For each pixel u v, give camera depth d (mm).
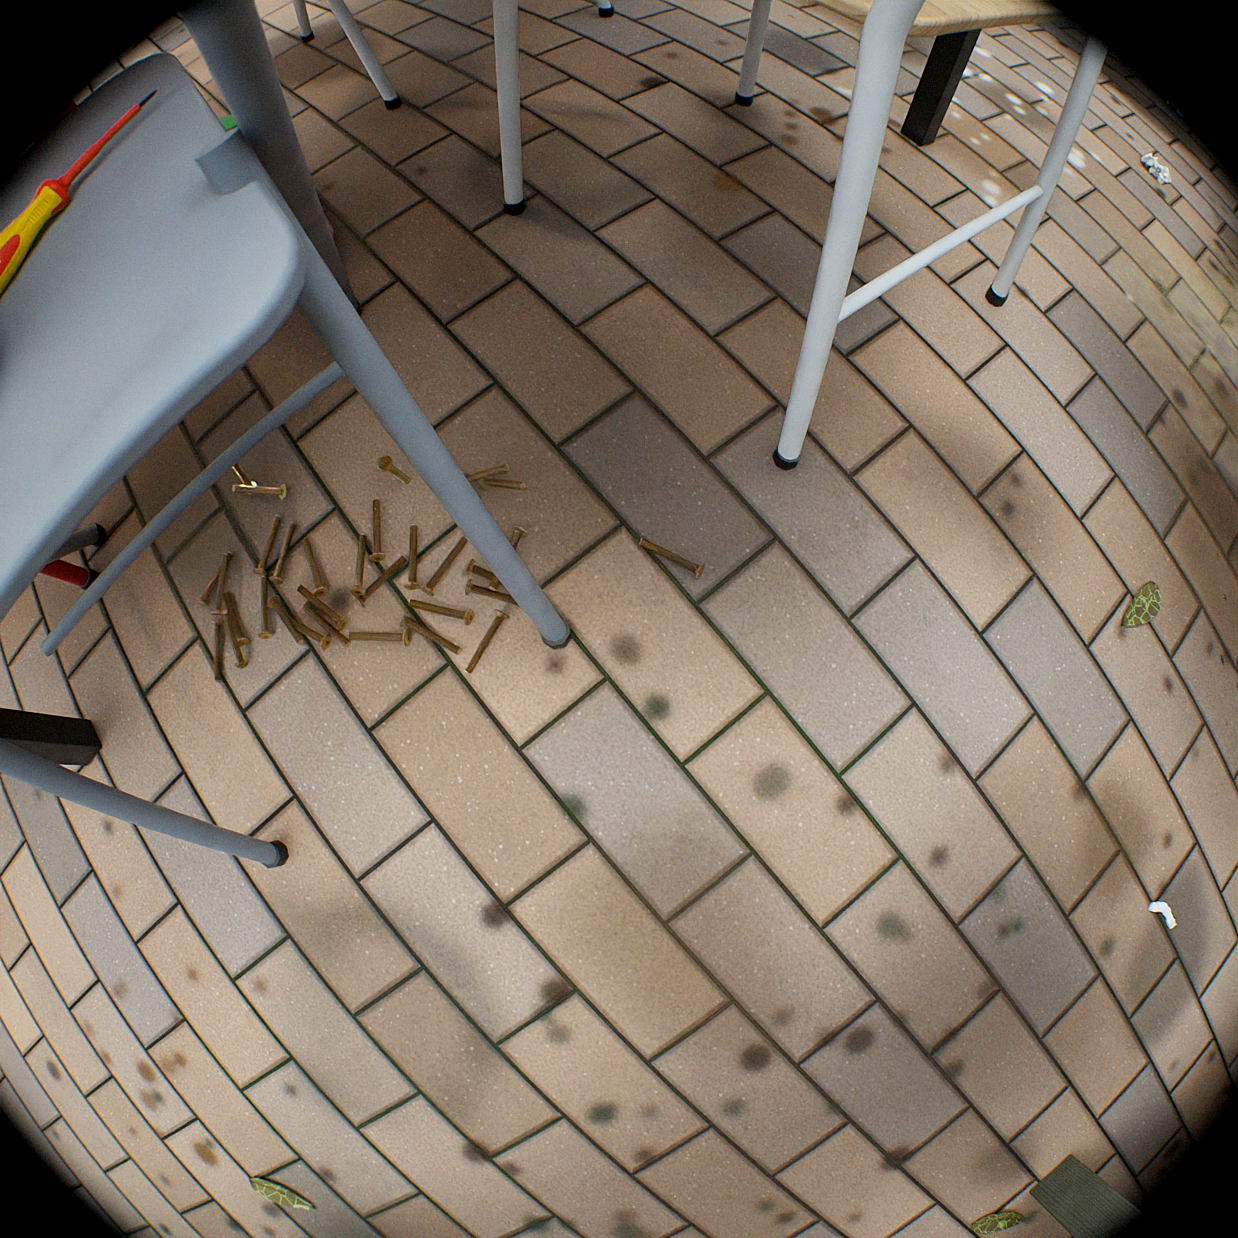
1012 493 649
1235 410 671
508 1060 571
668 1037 573
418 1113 561
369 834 607
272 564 649
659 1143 554
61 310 196
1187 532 641
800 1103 558
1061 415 664
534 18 800
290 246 195
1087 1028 554
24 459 185
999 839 595
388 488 658
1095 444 659
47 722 540
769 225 705
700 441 660
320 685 629
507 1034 576
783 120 741
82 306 196
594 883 598
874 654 625
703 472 655
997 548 640
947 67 572
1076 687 616
